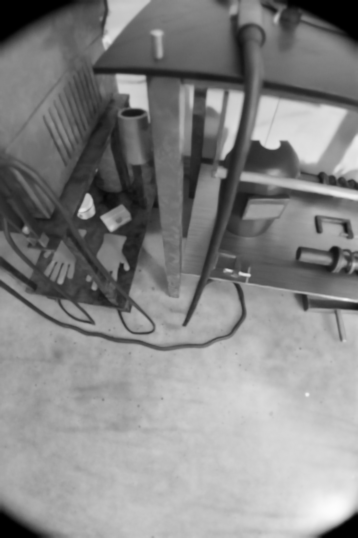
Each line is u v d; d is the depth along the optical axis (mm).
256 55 203
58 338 974
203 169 1051
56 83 400
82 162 533
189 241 910
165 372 925
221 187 824
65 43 386
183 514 739
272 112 910
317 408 869
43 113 386
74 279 917
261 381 911
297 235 920
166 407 878
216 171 376
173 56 241
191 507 748
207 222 943
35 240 438
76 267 937
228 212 311
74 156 511
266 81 224
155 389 902
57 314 1013
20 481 765
